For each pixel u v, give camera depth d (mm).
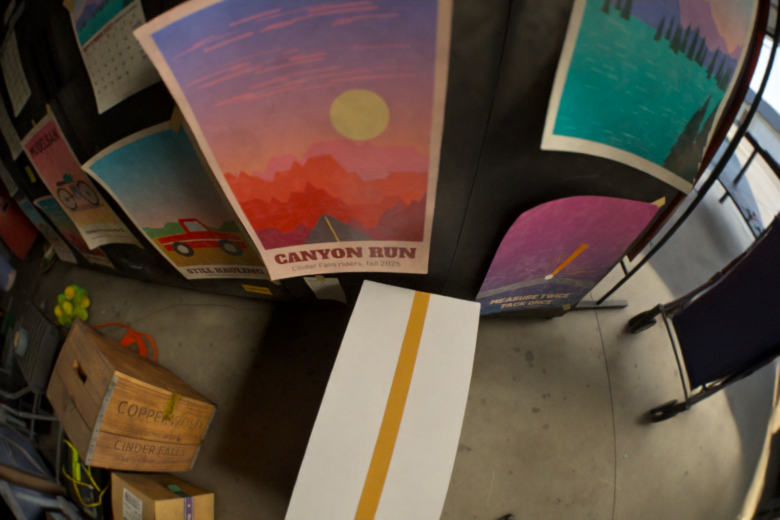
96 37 165
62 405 265
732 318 417
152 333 874
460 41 266
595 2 180
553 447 682
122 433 351
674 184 340
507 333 932
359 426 506
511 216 507
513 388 815
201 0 174
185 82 258
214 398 761
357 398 541
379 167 437
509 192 459
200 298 989
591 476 595
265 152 391
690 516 312
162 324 904
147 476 432
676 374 758
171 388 574
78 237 692
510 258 563
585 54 242
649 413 688
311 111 349
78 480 281
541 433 716
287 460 669
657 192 396
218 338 895
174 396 545
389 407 531
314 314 972
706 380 483
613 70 246
